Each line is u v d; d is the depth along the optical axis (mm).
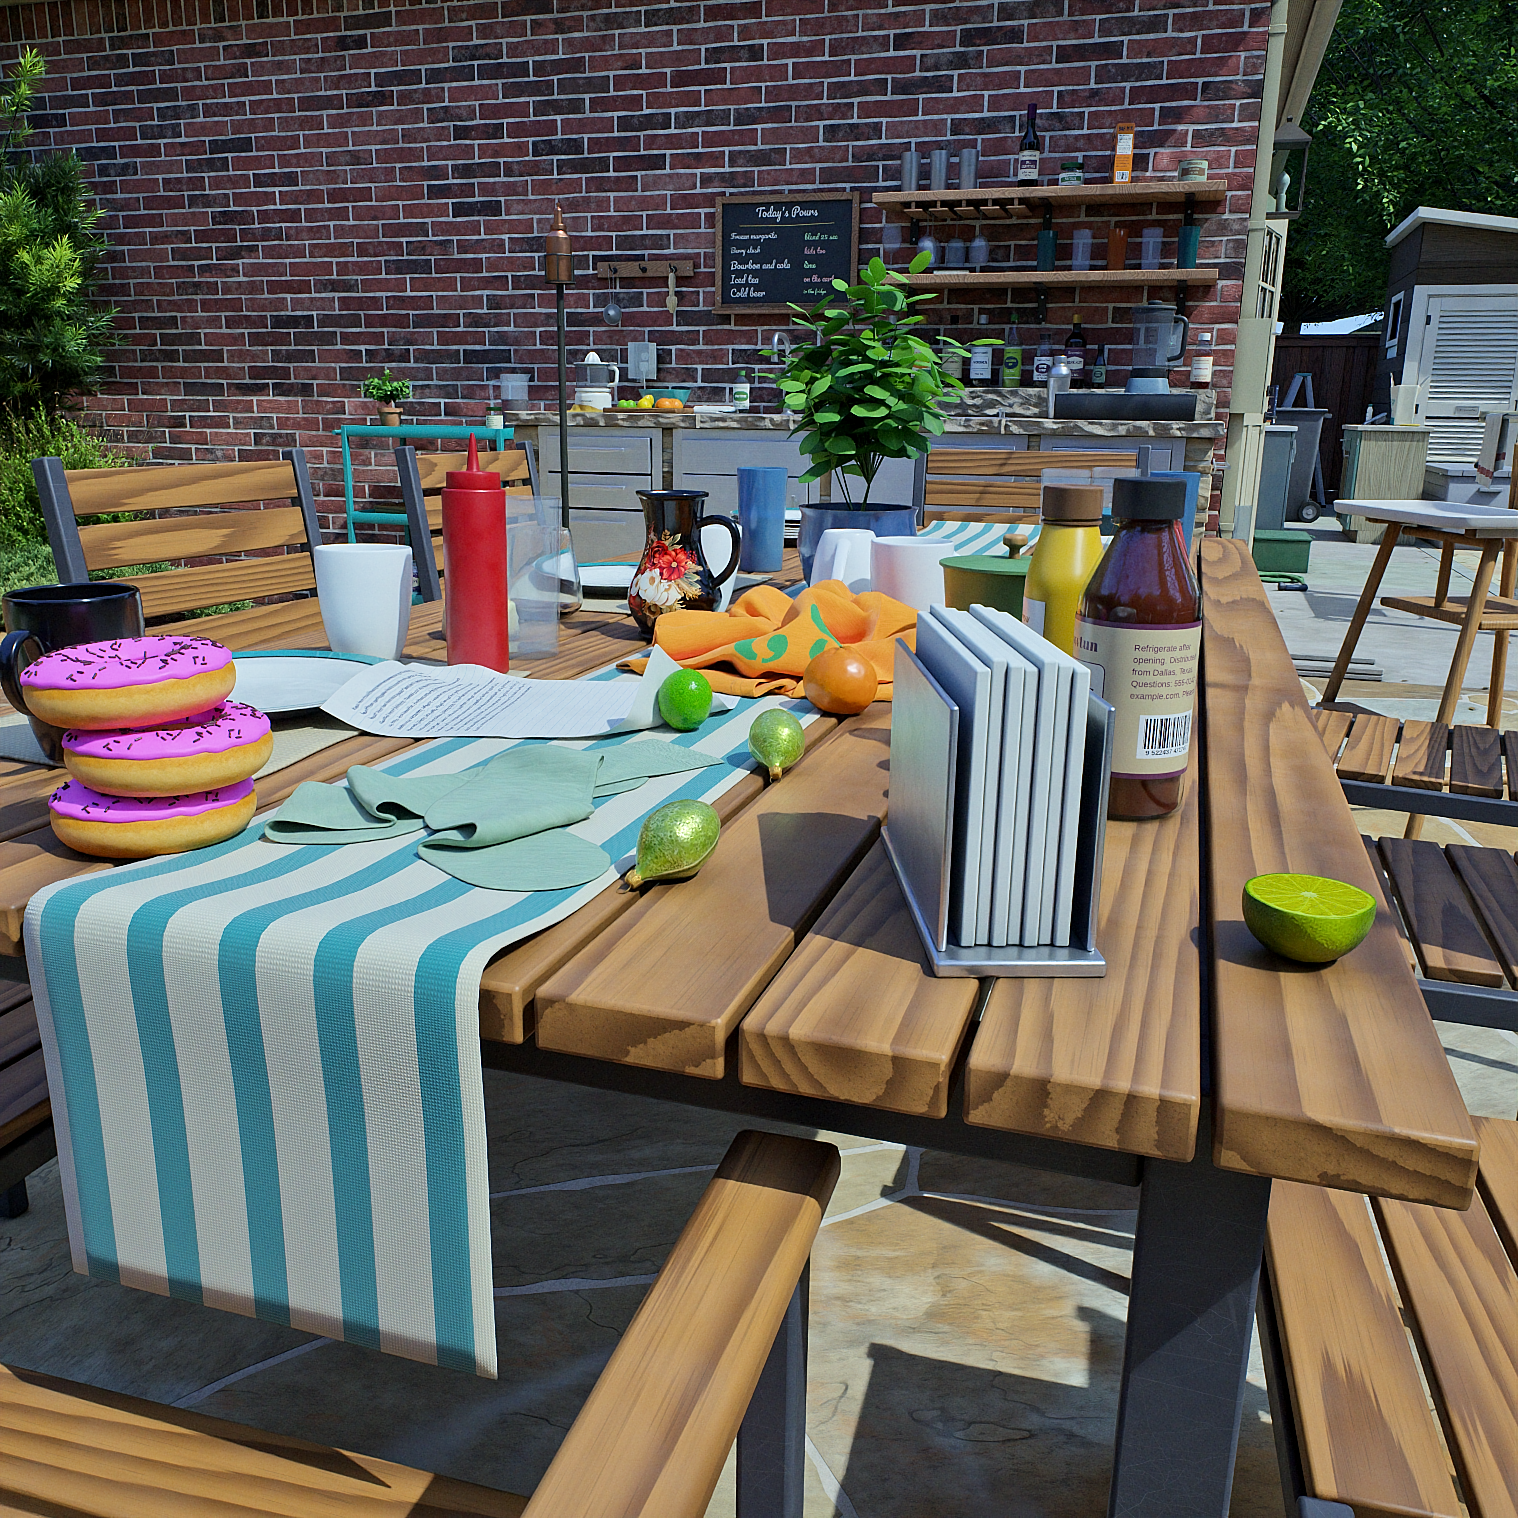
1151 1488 580
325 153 5790
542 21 5352
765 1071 520
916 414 1485
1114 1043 507
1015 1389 1350
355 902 622
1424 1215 907
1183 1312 555
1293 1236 882
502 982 553
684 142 5295
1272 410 9440
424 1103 566
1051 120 4857
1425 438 10004
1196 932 618
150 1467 679
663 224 5401
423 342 5865
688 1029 527
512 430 5380
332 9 5620
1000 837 562
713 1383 438
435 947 557
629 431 4945
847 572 1411
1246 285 4862
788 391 1586
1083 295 4969
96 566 1787
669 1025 529
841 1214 1643
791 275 5276
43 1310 1447
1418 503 3028
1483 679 5031
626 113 5341
